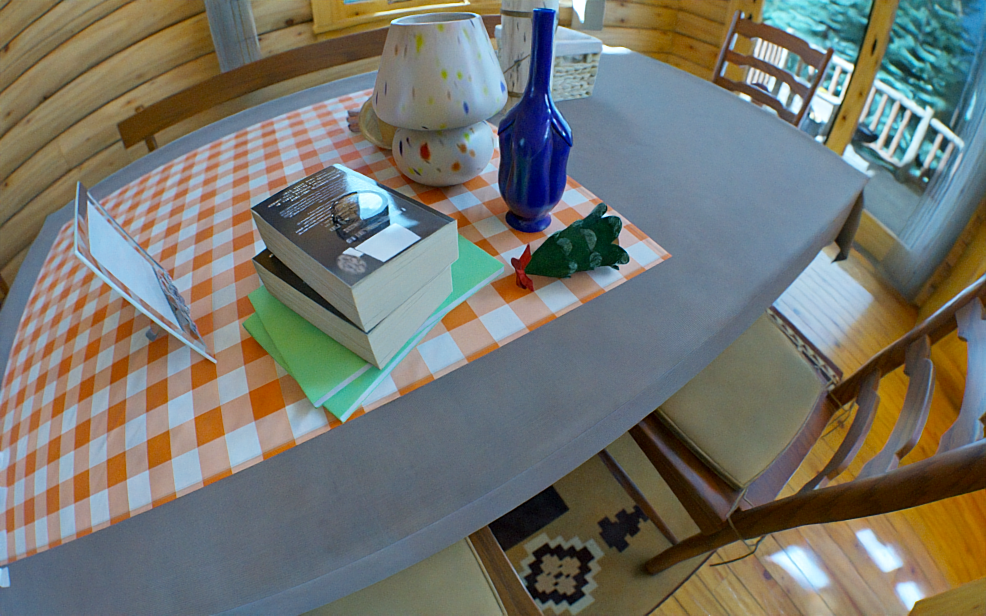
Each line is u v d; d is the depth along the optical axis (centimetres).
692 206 51.8
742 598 70.9
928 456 85.9
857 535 74.9
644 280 41.1
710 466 52.2
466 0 147.7
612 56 116.6
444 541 36.4
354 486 25.9
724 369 61.2
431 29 34.8
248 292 38.8
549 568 81.1
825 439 99.8
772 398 56.8
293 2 110.8
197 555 20.1
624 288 40.2
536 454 27.5
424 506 24.7
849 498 26.2
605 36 201.6
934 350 104.5
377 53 118.3
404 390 31.7
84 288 38.8
